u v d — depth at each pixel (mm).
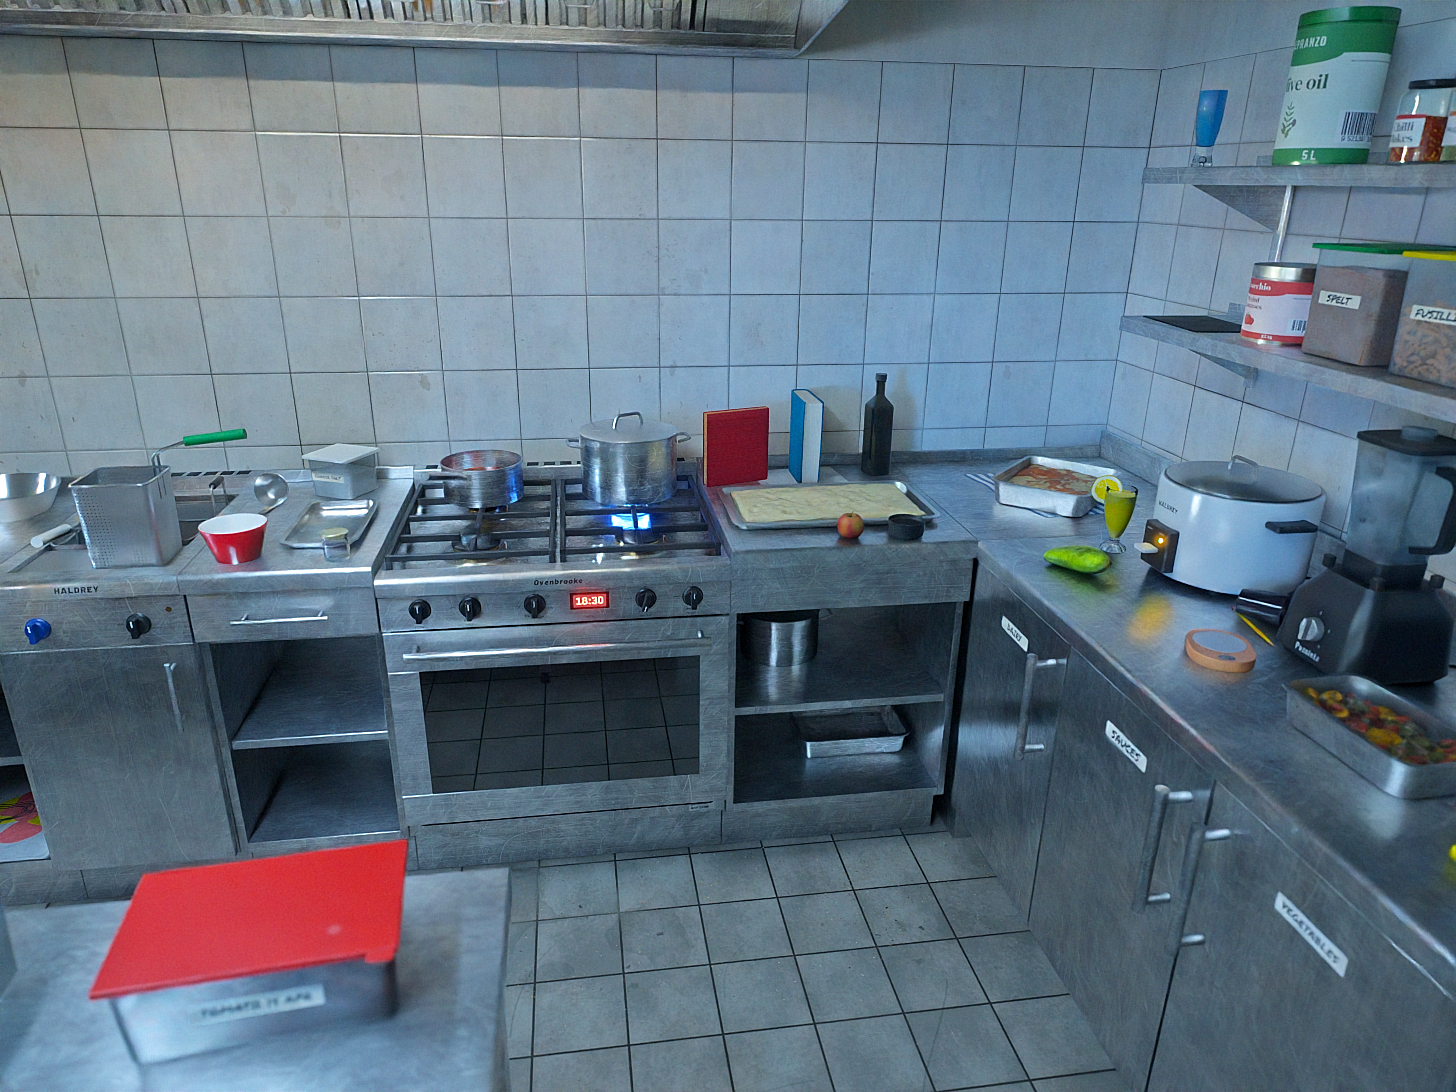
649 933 2356
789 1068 2003
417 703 2282
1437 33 1849
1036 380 2969
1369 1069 1223
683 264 2691
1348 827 1310
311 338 2614
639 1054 2031
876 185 2695
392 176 2505
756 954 2296
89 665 2143
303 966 931
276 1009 948
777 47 2454
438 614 2217
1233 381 2462
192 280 2520
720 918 2407
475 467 2694
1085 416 3036
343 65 2402
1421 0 1880
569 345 2722
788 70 2558
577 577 2219
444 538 2345
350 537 2309
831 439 2936
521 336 2694
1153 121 2747
